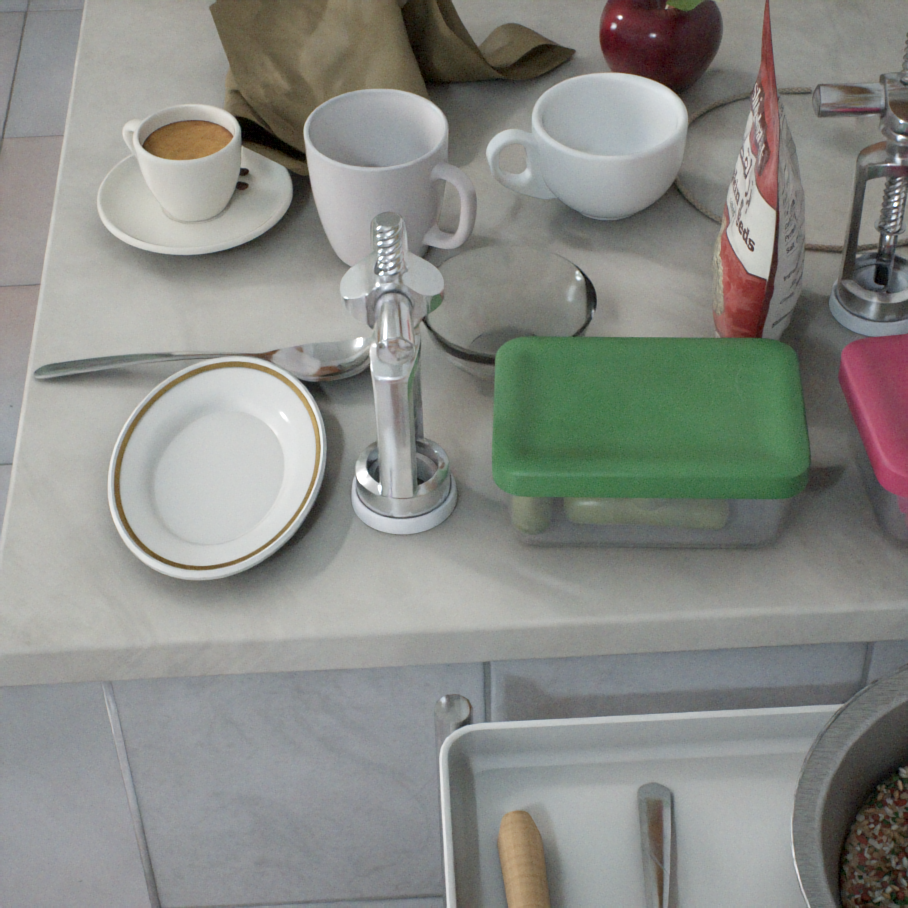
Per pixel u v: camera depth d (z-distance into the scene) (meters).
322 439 1.108
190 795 1.148
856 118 1.344
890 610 1.037
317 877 1.209
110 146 1.341
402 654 1.042
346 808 1.163
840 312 1.190
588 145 1.290
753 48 1.408
